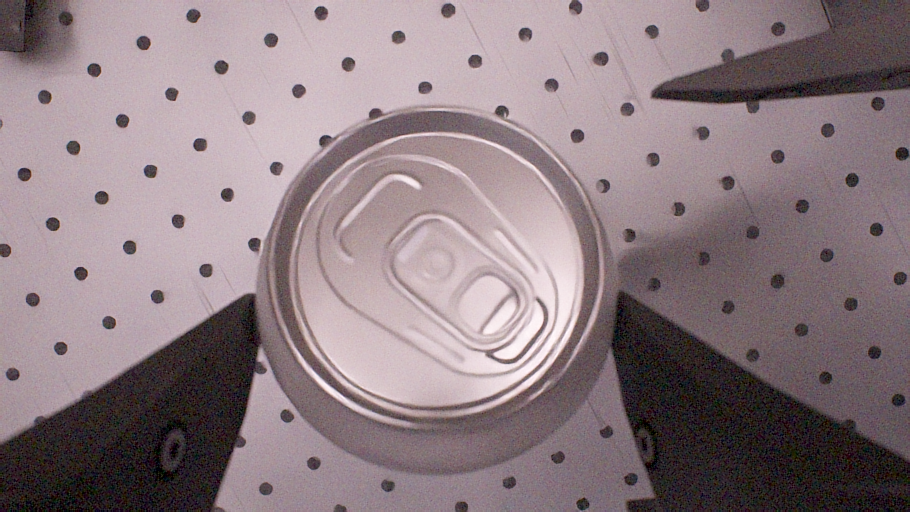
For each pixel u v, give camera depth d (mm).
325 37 298
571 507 312
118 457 80
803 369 309
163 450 90
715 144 302
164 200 302
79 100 299
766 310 307
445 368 104
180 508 97
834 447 79
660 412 105
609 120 301
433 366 105
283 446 310
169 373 95
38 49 298
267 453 310
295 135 301
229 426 111
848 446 79
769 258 306
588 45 299
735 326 308
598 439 310
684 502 100
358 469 310
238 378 113
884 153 303
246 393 118
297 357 100
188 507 99
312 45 298
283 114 300
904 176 304
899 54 111
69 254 303
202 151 301
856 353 309
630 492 312
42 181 301
